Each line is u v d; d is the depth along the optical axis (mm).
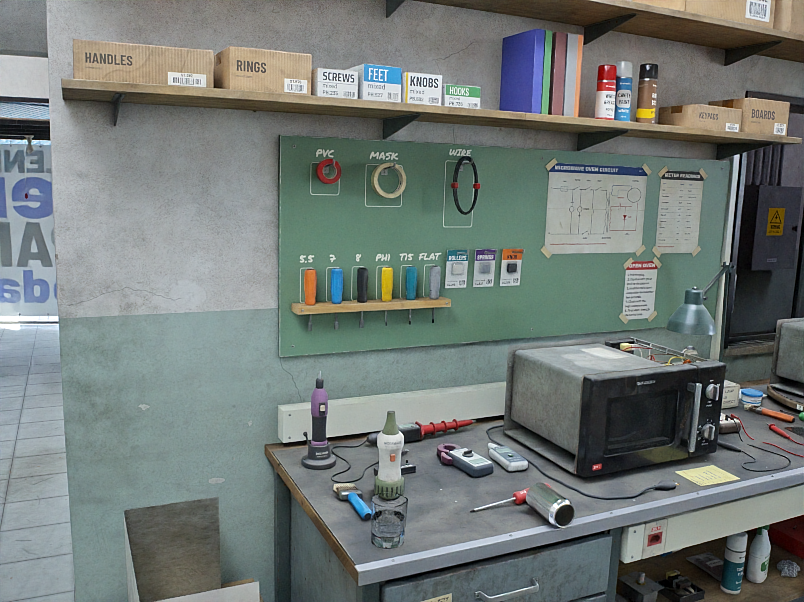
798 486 2002
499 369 2397
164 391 1944
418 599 1502
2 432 4545
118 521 1946
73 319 1817
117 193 1813
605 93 2145
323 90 1745
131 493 1950
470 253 2259
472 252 2261
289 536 2100
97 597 1954
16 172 7455
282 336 2044
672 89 2518
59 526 3371
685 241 2635
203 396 1991
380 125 2082
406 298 2151
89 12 1718
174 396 1957
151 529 1889
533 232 2346
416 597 1499
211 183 1908
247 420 2057
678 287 2659
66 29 1703
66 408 1844
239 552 2111
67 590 2852
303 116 1983
